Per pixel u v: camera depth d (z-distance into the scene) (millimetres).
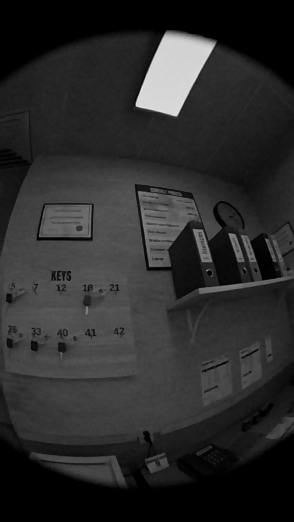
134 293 874
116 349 723
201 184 1427
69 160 1136
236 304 1019
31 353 596
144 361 746
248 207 1542
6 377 505
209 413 667
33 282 731
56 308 720
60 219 908
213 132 1088
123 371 686
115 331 756
